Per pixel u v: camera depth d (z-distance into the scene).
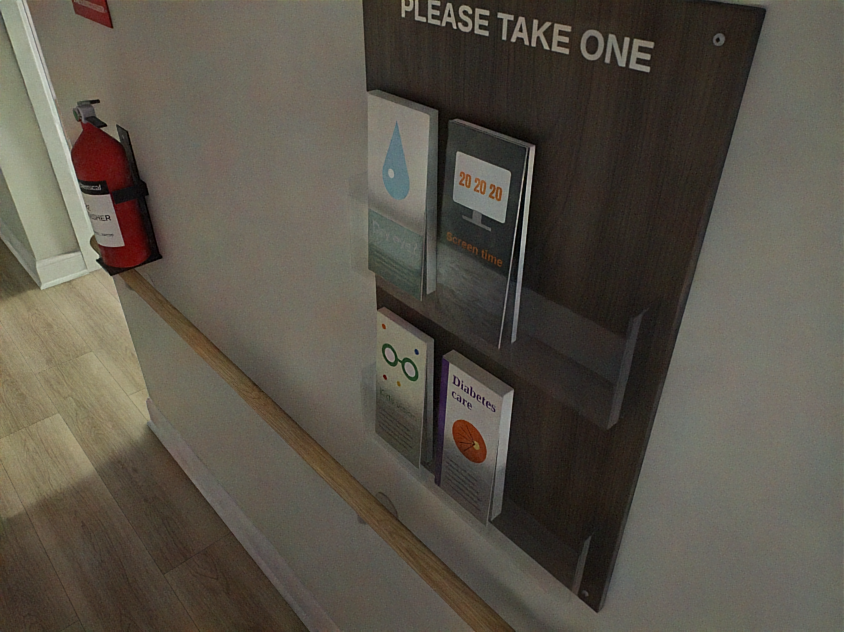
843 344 0.452
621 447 0.633
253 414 1.513
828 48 0.392
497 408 0.719
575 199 0.560
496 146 0.579
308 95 0.833
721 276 0.501
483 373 0.739
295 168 0.930
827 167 0.417
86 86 1.511
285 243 1.046
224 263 1.283
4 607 1.829
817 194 0.428
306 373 1.185
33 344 2.822
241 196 1.103
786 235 0.453
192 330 1.418
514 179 0.576
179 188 1.311
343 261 0.929
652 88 0.470
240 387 1.273
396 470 1.059
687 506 0.617
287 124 0.900
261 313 1.237
